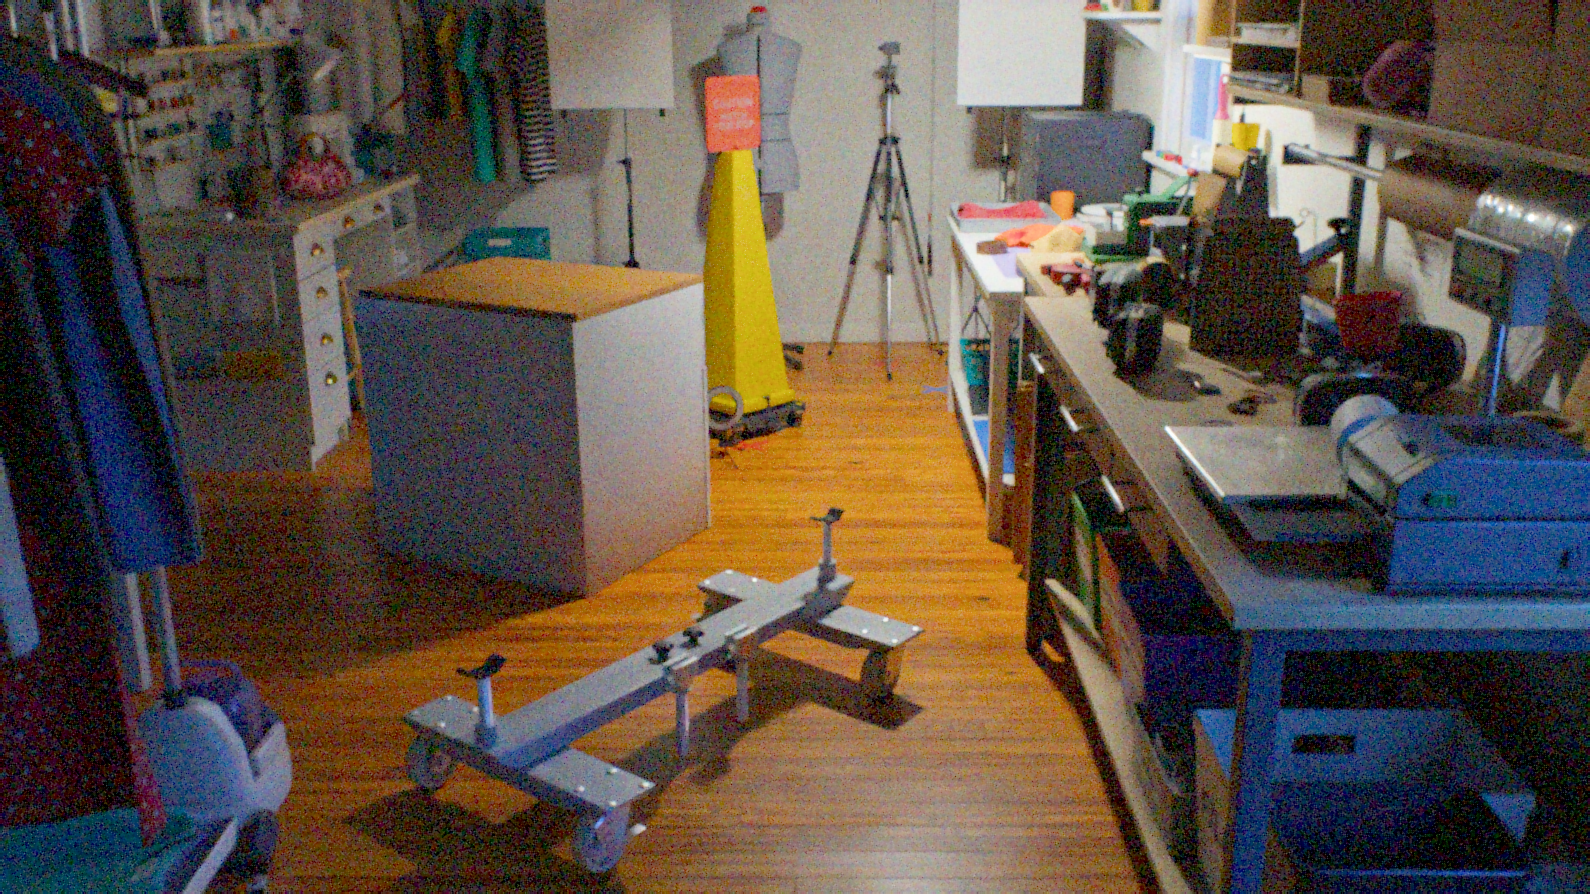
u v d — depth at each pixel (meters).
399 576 4.136
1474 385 2.598
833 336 6.610
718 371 5.366
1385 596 1.691
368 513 4.653
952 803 2.938
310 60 5.282
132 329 1.877
